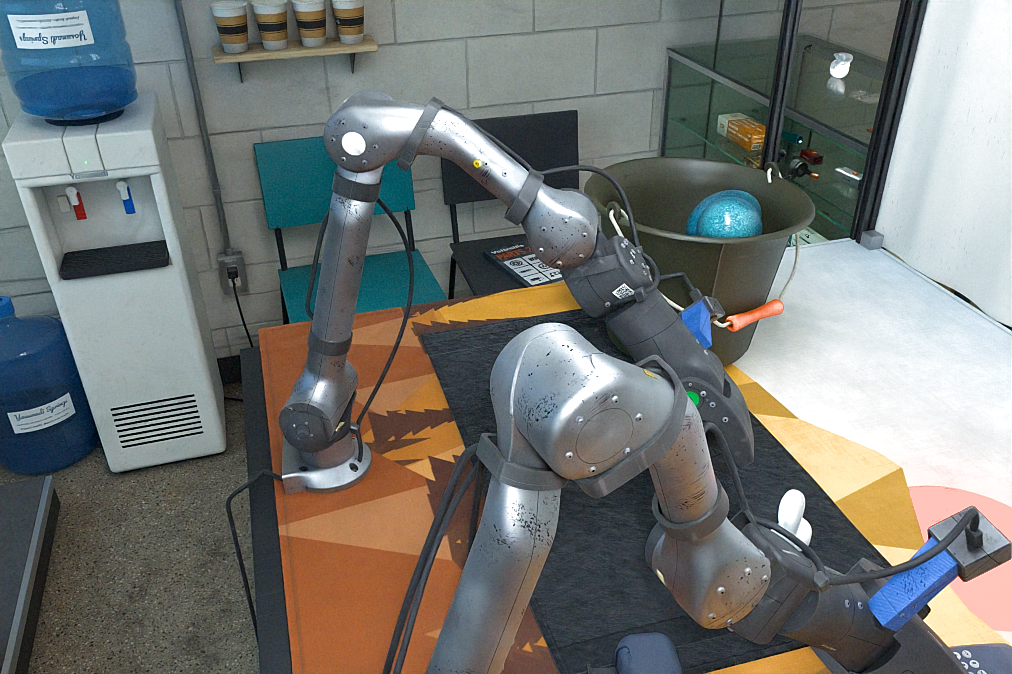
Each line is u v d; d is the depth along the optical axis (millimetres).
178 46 2288
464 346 1347
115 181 2138
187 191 2479
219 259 2559
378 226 2706
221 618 2004
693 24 2689
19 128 2013
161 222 2123
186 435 2421
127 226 2200
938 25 1429
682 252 1150
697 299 1034
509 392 481
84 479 2427
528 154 2636
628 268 878
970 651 837
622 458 483
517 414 480
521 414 475
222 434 2465
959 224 1452
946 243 1482
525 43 2559
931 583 689
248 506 2322
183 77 2328
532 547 507
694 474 547
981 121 1374
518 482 498
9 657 1803
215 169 2449
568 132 2644
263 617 911
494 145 861
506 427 494
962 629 885
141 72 2293
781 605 653
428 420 1192
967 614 901
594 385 450
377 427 1180
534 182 864
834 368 1289
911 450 1126
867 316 1418
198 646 1939
